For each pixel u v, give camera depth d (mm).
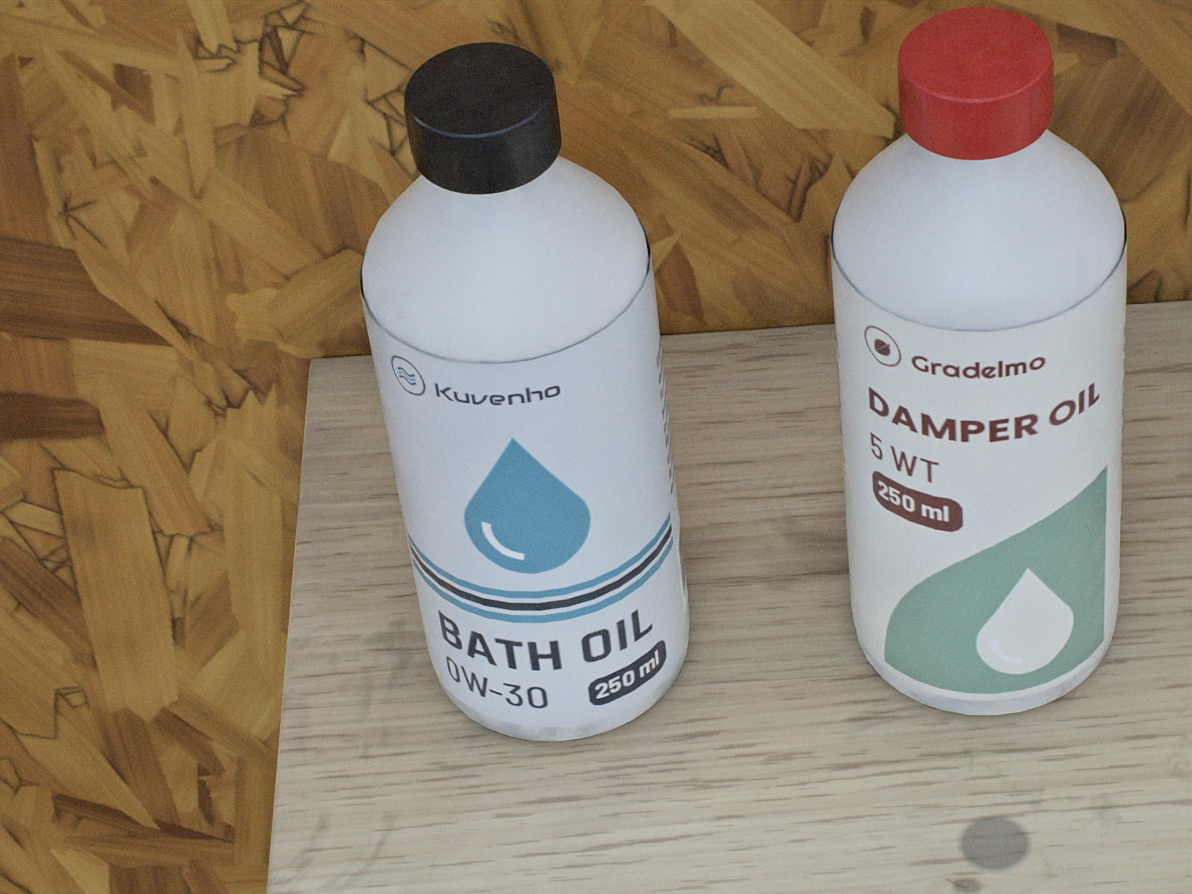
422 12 748
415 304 649
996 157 630
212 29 751
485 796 720
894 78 762
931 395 656
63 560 871
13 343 818
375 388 808
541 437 661
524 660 707
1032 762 714
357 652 751
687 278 804
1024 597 694
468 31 752
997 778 711
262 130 772
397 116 769
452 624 709
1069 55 758
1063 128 772
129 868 960
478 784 722
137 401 831
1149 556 751
